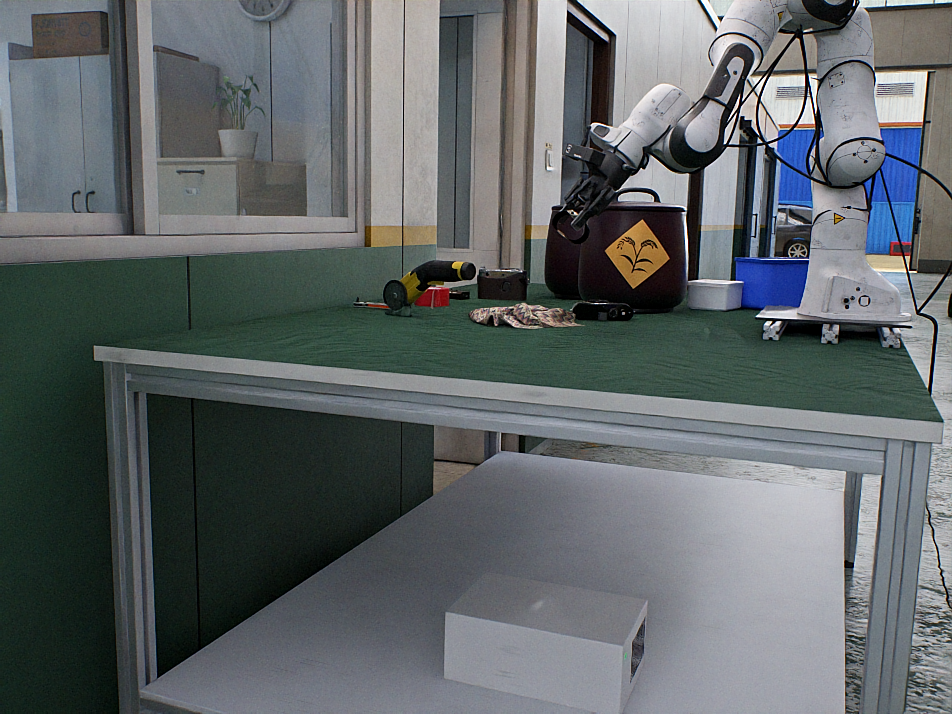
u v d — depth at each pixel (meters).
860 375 1.390
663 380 1.312
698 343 1.717
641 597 2.070
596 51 5.013
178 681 1.659
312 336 1.707
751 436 1.162
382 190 2.570
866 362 1.522
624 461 4.131
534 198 3.865
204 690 1.630
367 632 1.869
